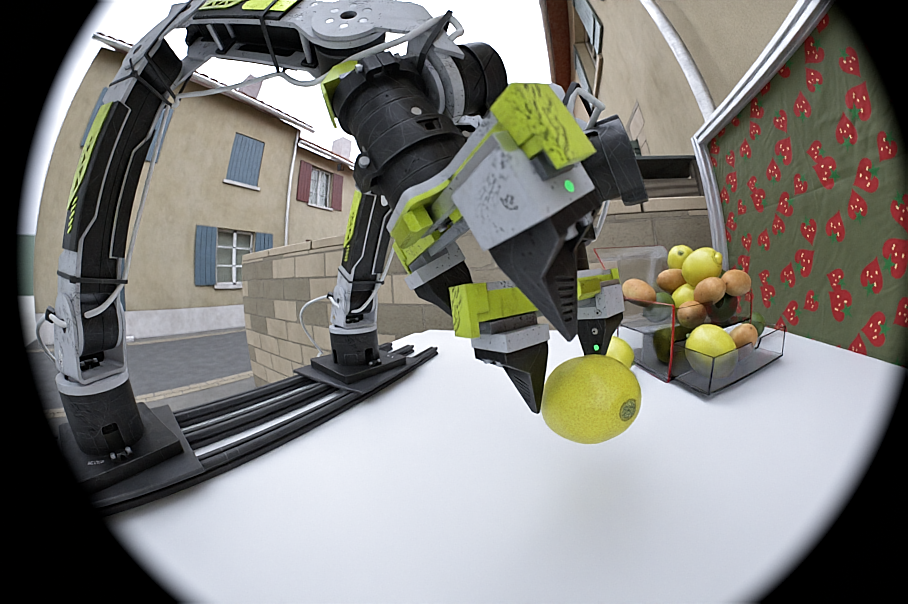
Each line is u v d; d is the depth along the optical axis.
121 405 0.065
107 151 0.060
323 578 0.062
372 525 0.123
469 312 0.148
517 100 0.073
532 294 0.110
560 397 0.155
